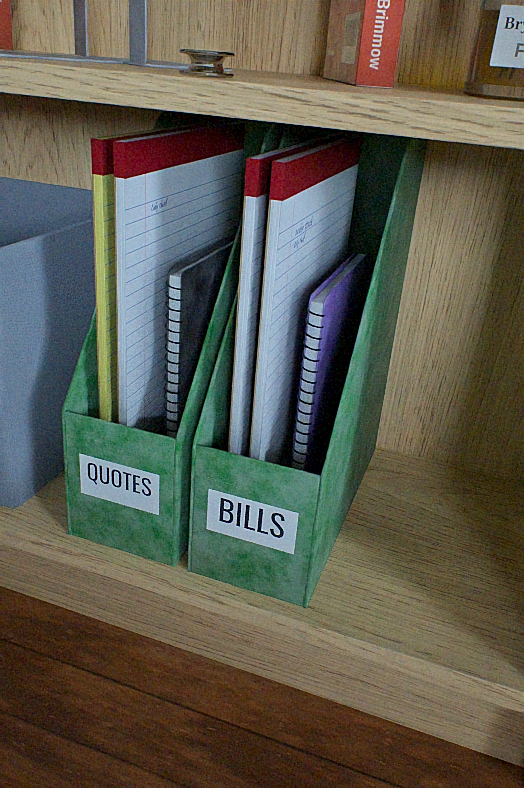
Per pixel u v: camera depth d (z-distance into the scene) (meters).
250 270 0.438
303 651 0.531
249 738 0.506
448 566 0.559
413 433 0.705
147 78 0.384
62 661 0.557
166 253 0.522
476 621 0.506
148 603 0.569
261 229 0.440
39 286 0.543
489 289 0.624
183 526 0.533
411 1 0.558
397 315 0.649
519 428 0.665
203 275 0.532
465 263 0.623
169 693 0.536
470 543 0.588
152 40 0.641
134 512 0.526
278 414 0.517
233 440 0.494
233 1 0.604
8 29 0.608
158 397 0.564
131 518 0.530
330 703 0.539
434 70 0.571
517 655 0.479
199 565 0.525
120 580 0.540
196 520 0.508
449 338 0.654
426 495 0.649
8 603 0.609
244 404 0.486
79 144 0.707
